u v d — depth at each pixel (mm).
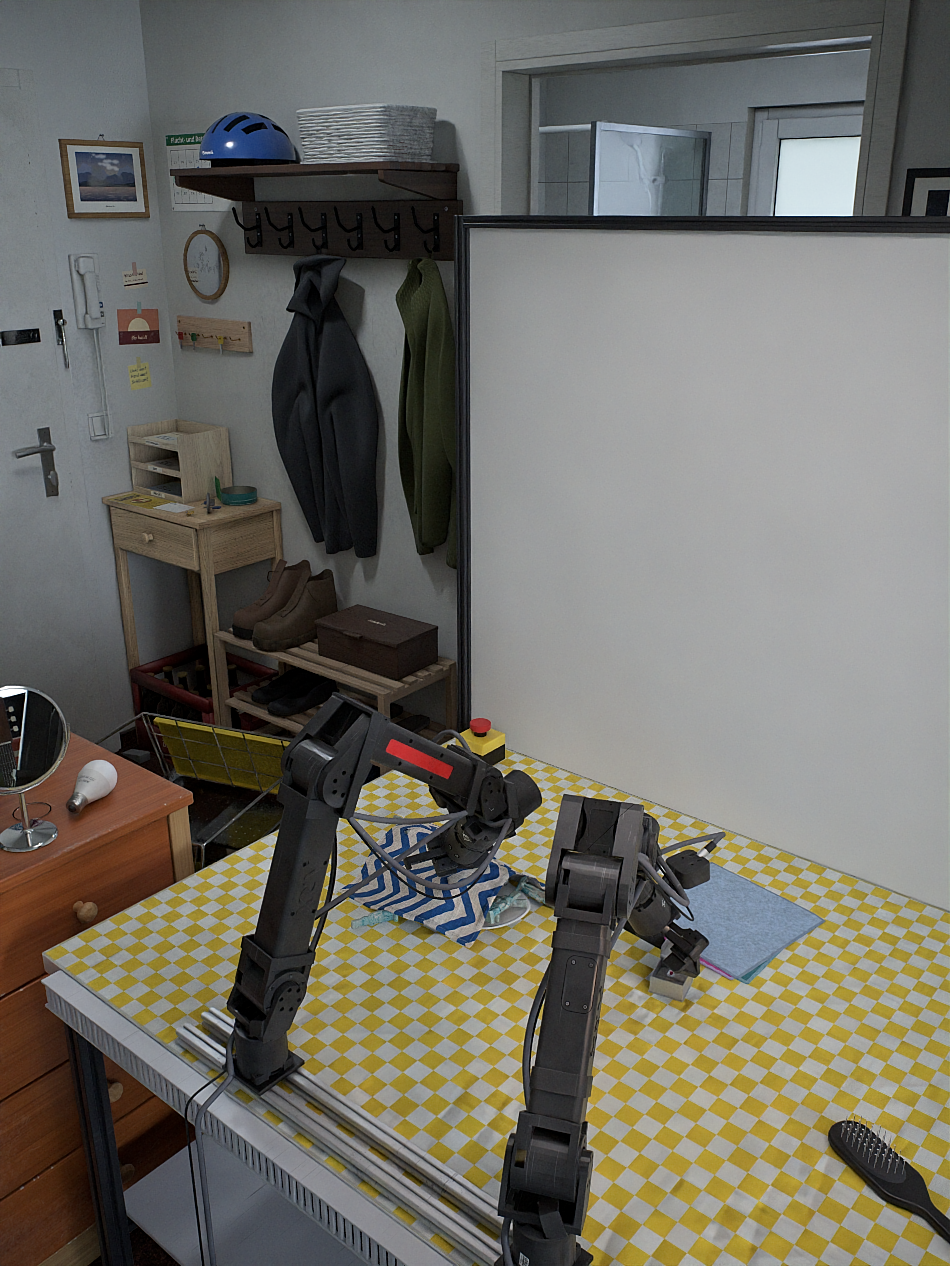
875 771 1687
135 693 3693
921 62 1990
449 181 2665
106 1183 1717
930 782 1635
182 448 3365
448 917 1619
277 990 1288
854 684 1671
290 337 3064
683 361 1708
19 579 3326
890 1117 1295
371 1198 1191
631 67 2433
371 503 3128
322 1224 1211
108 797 1839
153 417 3590
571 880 1133
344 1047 1406
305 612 3238
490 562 2075
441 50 2626
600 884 1126
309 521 3283
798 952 1581
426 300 2769
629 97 4490
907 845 1686
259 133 2829
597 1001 1098
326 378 3020
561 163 4767
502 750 2124
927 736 1619
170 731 3006
